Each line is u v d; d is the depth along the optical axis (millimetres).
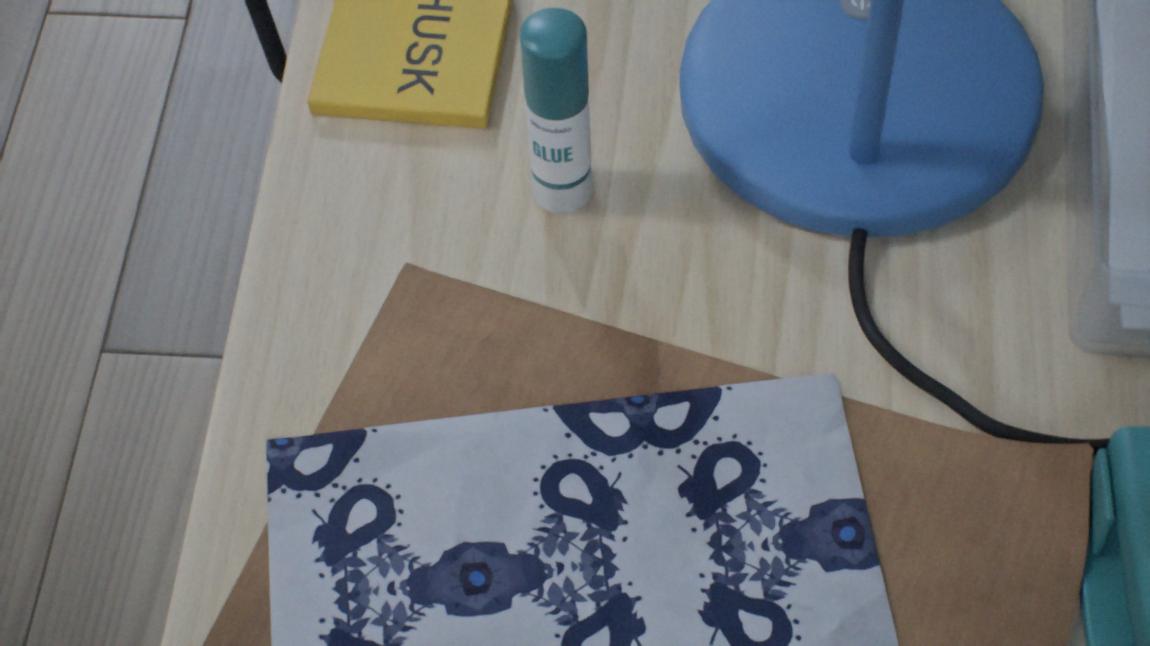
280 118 787
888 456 689
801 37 778
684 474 686
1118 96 773
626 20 813
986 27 778
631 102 787
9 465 1549
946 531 672
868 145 731
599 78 795
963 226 748
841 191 733
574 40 678
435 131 781
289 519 679
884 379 709
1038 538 664
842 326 723
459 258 745
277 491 685
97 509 1524
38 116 1757
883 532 672
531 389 709
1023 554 663
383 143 778
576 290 735
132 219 1688
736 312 728
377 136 780
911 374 704
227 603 662
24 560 1500
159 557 1499
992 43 773
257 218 758
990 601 656
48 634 1464
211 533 679
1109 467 649
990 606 655
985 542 668
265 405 709
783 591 659
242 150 1729
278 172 771
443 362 716
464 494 683
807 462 687
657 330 724
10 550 1505
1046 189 757
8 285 1650
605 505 679
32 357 1607
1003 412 700
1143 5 801
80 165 1723
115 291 1646
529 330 723
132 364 1601
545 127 711
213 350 1607
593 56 802
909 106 756
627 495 681
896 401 704
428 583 663
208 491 689
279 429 703
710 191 761
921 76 764
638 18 814
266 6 1156
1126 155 756
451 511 679
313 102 780
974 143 745
